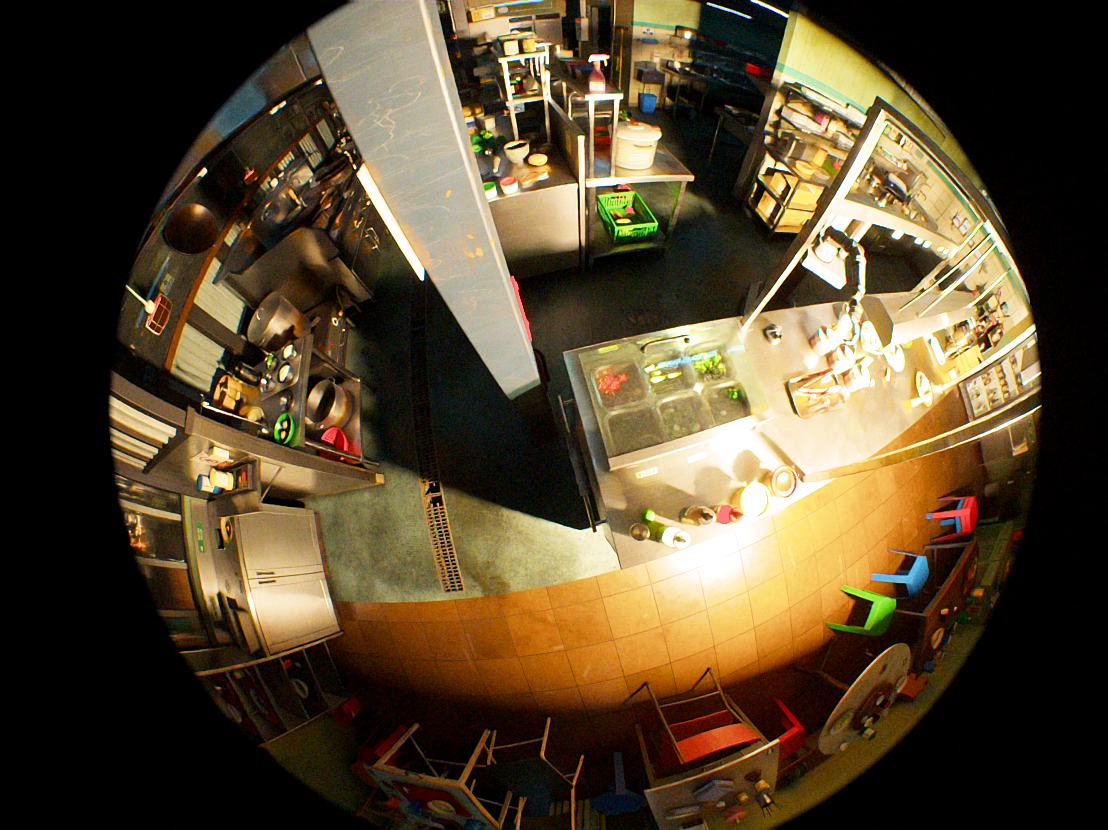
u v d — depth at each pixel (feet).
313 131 6.363
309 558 4.807
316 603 4.375
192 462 2.026
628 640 5.024
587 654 4.954
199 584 1.970
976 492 4.742
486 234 1.541
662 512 3.041
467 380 6.764
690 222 8.197
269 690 2.139
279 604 3.309
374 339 7.245
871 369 3.454
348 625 4.985
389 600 5.276
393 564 5.544
